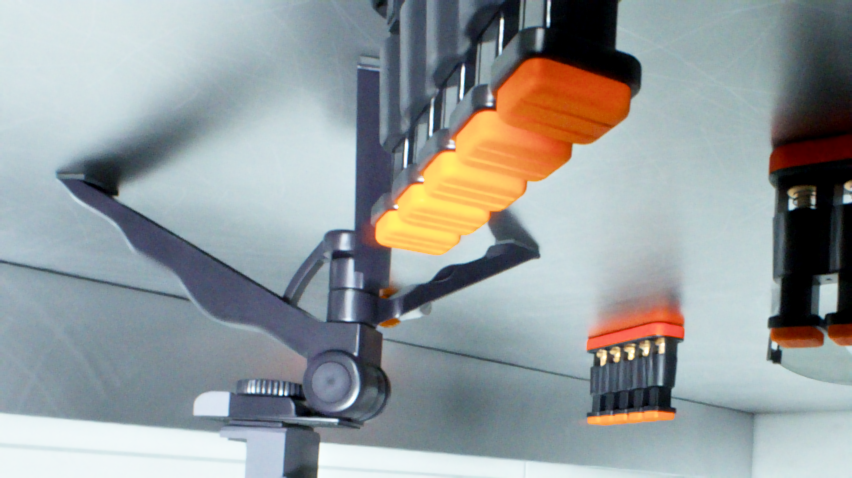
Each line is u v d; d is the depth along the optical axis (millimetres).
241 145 335
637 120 293
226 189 387
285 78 276
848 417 1121
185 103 299
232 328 660
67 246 503
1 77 287
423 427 796
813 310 308
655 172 339
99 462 608
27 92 298
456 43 163
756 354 737
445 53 165
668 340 626
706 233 412
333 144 329
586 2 132
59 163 366
